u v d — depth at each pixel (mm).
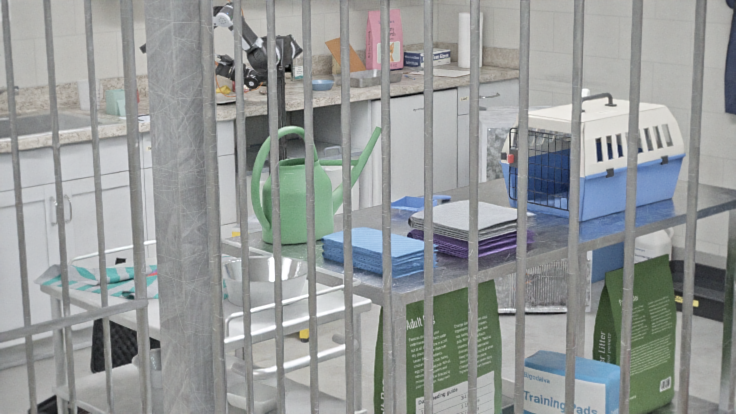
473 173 1048
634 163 932
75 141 5147
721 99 6035
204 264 1355
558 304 5848
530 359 3907
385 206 1130
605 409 3755
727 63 5893
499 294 5773
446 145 6590
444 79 6517
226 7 5203
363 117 6272
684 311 919
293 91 6169
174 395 1389
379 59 6800
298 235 3494
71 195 5213
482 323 3609
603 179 3710
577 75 955
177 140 1310
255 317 2893
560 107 3917
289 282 2935
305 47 1174
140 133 5382
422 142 6472
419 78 6563
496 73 6723
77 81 5646
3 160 4991
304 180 3487
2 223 5039
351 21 6855
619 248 6372
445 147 6587
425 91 1072
